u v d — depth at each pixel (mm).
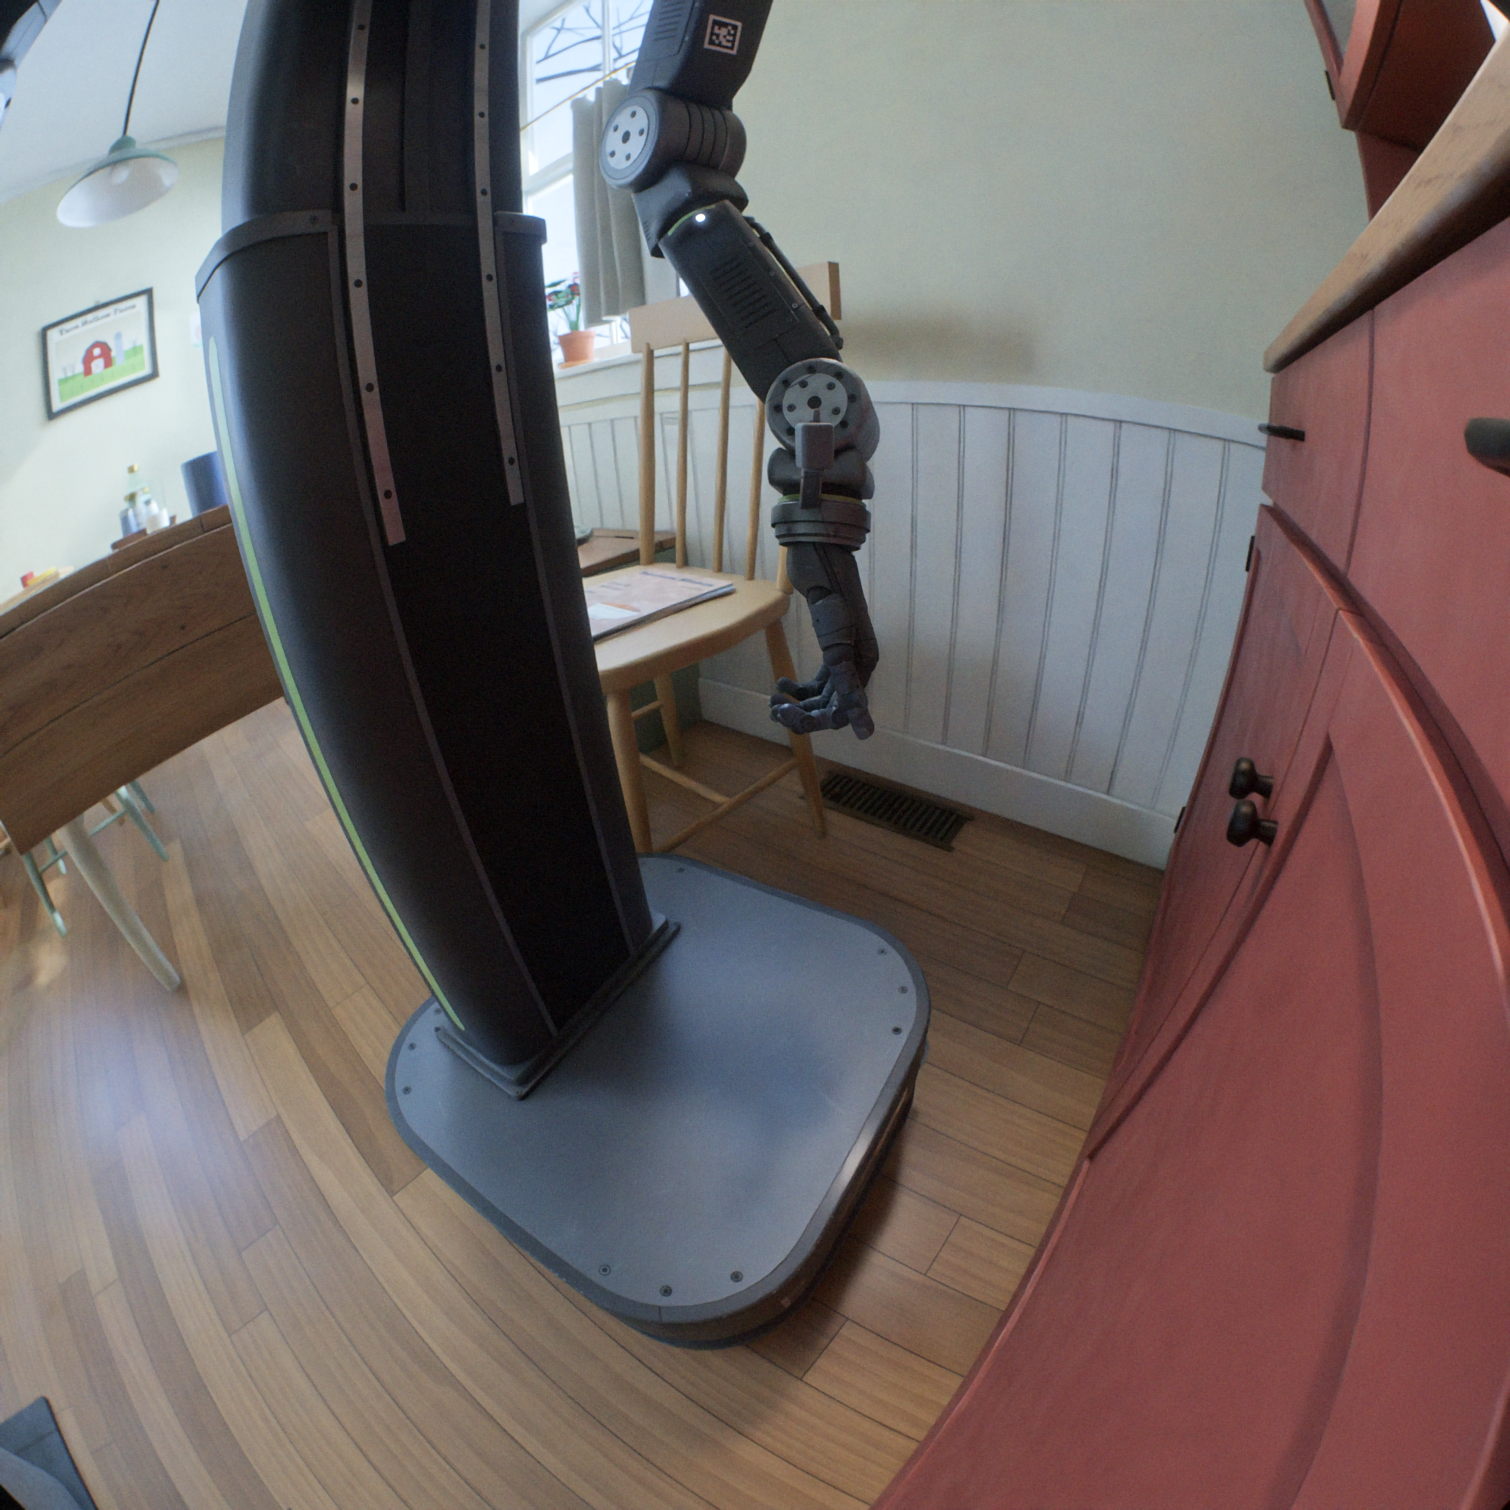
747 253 344
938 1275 504
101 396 1103
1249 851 347
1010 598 972
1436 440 114
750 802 1256
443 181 232
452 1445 321
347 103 152
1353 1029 130
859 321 880
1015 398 800
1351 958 152
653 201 353
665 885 701
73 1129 497
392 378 262
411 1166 614
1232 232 478
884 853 1101
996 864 1052
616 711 760
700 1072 496
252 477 229
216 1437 212
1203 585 763
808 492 350
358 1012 820
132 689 626
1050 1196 560
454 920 395
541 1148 432
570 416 1355
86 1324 236
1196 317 582
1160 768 930
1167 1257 182
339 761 318
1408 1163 66
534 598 398
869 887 1031
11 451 866
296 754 1569
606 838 523
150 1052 680
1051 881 1002
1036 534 894
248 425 214
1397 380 142
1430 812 113
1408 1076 82
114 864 1122
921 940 923
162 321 1182
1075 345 710
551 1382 407
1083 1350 195
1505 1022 53
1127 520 794
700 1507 296
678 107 294
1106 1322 195
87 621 537
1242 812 300
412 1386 371
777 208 834
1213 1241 151
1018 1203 561
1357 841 166
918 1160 627
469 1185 398
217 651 735
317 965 897
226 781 1464
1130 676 900
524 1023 473
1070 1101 661
